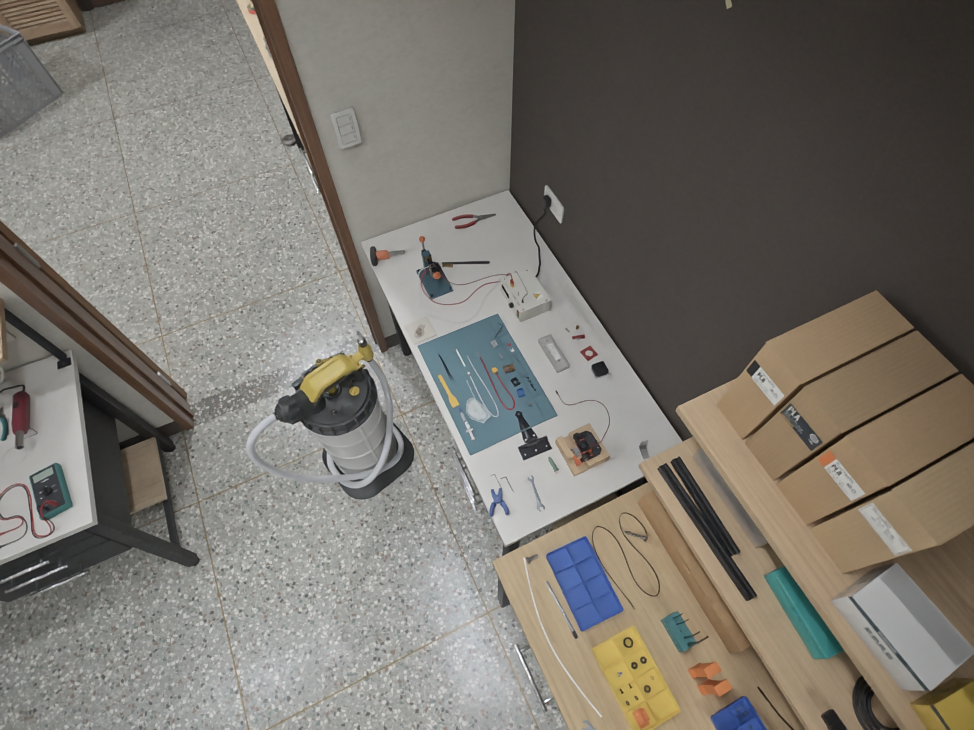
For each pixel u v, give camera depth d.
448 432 2.475
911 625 0.752
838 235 0.903
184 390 2.551
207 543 2.242
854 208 0.859
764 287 1.103
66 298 1.809
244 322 2.769
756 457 0.929
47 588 1.727
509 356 1.786
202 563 2.204
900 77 0.727
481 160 1.992
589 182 1.581
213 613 2.114
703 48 1.011
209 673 2.016
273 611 2.117
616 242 1.572
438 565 2.197
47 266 1.767
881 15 0.719
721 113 1.032
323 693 1.984
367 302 2.329
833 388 0.762
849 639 0.797
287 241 3.030
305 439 2.461
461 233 2.051
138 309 2.811
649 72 1.170
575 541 1.487
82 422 1.717
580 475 1.595
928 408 0.747
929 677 0.722
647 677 1.343
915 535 0.686
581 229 1.741
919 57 0.698
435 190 2.009
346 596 2.142
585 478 1.591
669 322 1.478
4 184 3.255
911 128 0.739
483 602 2.129
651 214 1.362
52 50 3.909
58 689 1.993
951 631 0.748
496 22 1.598
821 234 0.933
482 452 1.631
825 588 0.831
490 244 2.024
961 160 0.699
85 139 3.446
